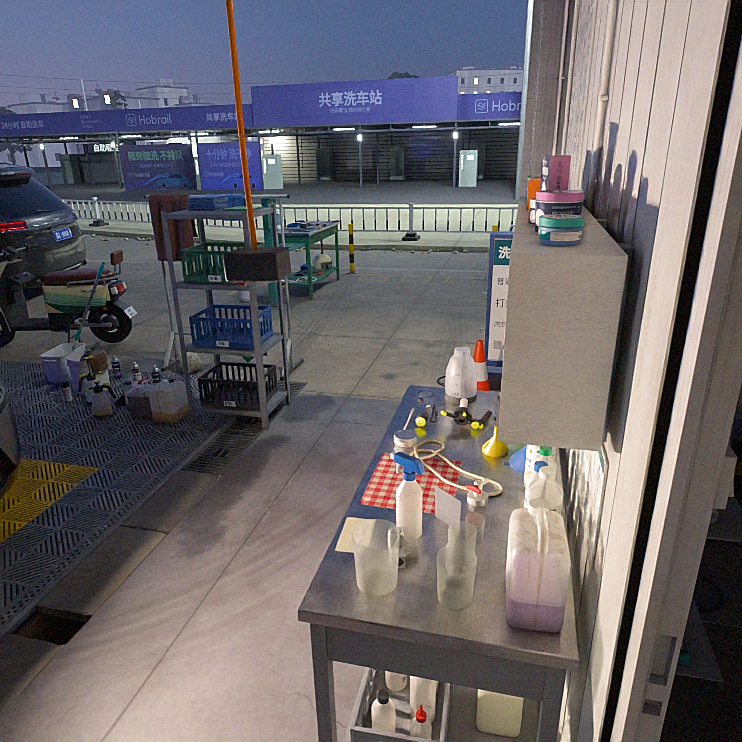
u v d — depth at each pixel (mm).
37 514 3231
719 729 1967
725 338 712
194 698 2121
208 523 3118
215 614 2504
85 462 3766
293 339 6109
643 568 900
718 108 672
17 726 2032
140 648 2341
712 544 2864
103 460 3791
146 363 5513
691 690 2107
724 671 2179
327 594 1390
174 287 3920
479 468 1916
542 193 1181
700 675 1344
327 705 1466
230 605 2551
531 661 1230
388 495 1778
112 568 2797
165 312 7259
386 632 1302
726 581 2622
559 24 3248
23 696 2145
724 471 809
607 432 1194
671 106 853
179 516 3184
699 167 697
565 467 1972
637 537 892
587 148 2022
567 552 1208
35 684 2192
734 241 662
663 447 831
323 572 1462
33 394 4859
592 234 1207
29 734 2003
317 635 1387
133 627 2445
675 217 784
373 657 1374
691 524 810
